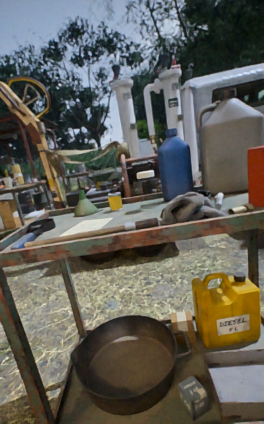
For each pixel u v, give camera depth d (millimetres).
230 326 868
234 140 713
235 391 734
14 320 557
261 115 690
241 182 746
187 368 838
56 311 1710
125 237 483
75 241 488
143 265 2191
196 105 5929
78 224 719
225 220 469
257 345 882
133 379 828
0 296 532
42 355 1319
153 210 733
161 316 1461
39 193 4730
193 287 907
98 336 983
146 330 1004
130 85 3518
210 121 717
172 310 1498
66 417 751
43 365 1248
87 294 1865
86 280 2090
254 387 737
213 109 740
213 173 754
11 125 7799
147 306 1583
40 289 2082
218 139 719
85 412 754
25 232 720
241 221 469
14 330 559
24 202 4371
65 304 1779
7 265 505
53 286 2094
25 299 1957
